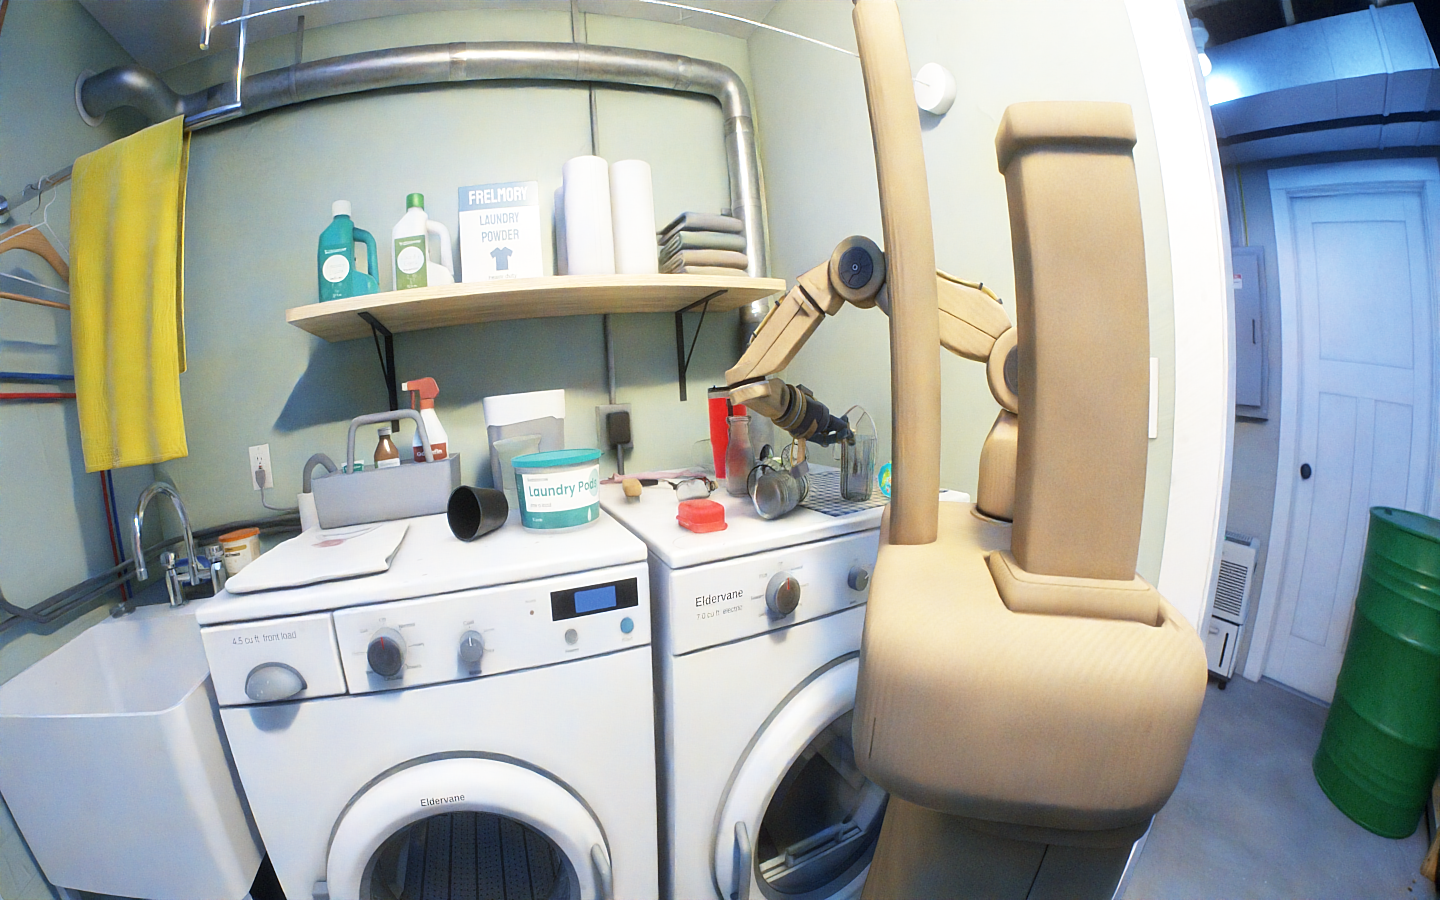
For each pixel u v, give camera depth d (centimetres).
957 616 29.3
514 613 66.0
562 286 108.8
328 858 62.4
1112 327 22.5
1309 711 69.2
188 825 54.7
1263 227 81.3
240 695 57.7
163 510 120.9
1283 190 65.0
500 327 140.7
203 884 56.9
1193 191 33.9
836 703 72.8
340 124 118.5
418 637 63.2
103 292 62.1
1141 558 53.3
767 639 72.7
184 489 122.2
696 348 156.5
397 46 118.2
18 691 54.1
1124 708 20.0
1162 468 48.6
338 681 61.2
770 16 127.6
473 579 64.1
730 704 72.8
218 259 115.3
